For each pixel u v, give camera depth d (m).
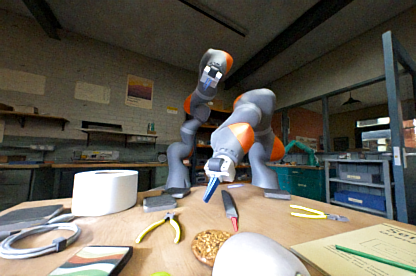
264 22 1.770
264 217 0.345
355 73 1.938
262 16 1.695
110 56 2.171
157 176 1.854
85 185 0.333
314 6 1.563
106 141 2.081
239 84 3.281
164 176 1.896
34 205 0.393
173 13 1.682
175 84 2.641
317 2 1.530
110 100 2.135
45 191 1.490
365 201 1.527
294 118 4.437
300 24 1.736
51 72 1.847
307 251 0.213
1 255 0.192
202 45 2.156
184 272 0.176
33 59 1.774
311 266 0.191
